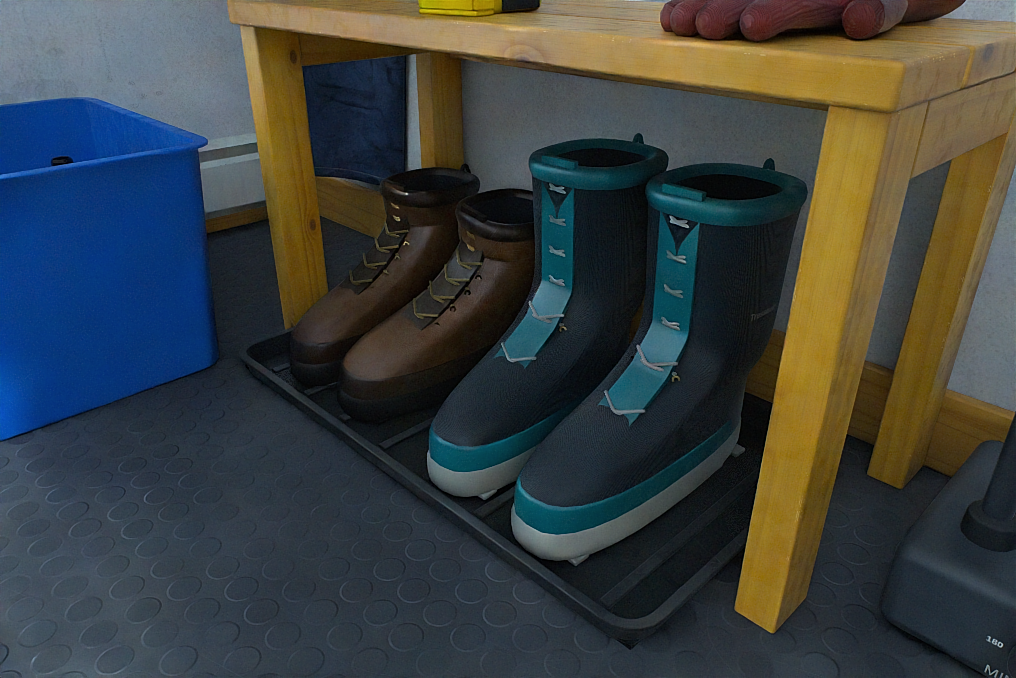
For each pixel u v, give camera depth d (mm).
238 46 1442
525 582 678
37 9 1203
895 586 604
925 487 799
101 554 709
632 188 758
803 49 461
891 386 765
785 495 571
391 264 989
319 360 940
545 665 600
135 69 1330
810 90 452
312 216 1053
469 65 1160
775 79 465
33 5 1197
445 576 685
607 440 687
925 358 732
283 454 849
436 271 1022
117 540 725
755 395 958
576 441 694
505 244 882
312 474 817
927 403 746
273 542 723
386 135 1308
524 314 841
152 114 1374
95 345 899
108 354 915
